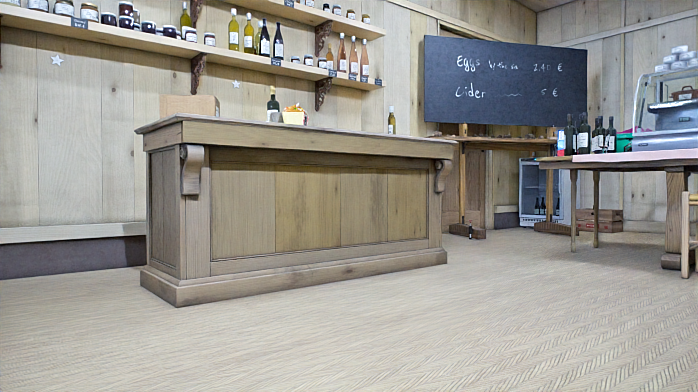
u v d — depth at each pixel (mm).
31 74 2545
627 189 5122
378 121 4205
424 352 1366
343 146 2338
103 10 2767
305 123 2300
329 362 1288
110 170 2803
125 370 1233
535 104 4785
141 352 1368
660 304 1923
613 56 5218
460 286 2279
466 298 2031
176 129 1883
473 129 5262
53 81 2611
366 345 1427
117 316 1753
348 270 2441
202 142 1873
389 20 4274
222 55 3020
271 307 1882
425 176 2872
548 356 1332
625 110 5128
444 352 1366
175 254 1986
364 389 1116
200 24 3144
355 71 3769
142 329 1591
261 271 2135
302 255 2286
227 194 2041
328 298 2034
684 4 4684
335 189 2425
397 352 1366
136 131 2272
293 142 2148
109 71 2792
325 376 1193
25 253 2514
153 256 2245
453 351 1374
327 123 3838
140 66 2903
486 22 5242
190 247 1928
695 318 1717
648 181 4959
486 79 4632
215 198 2006
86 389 1117
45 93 2587
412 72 4481
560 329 1586
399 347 1409
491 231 5142
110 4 2790
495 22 5356
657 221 4897
